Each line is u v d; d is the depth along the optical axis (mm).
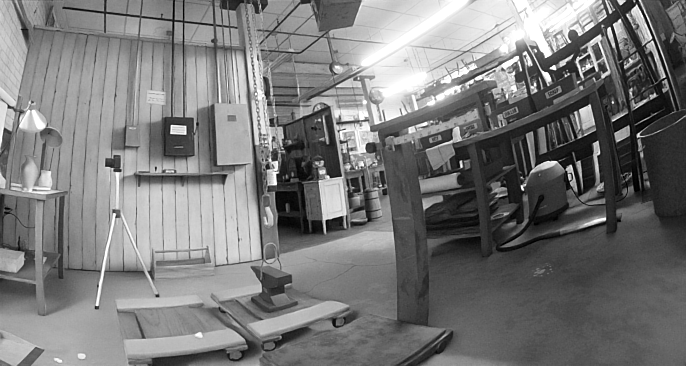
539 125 1368
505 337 287
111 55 3082
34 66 2757
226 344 748
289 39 5538
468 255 1181
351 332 720
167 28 5195
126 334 827
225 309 1139
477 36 6427
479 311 540
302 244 2805
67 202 2218
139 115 2847
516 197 1339
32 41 2762
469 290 760
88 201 2282
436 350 422
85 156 2486
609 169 487
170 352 683
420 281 728
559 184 970
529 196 1162
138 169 2571
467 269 997
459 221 1442
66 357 639
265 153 2971
